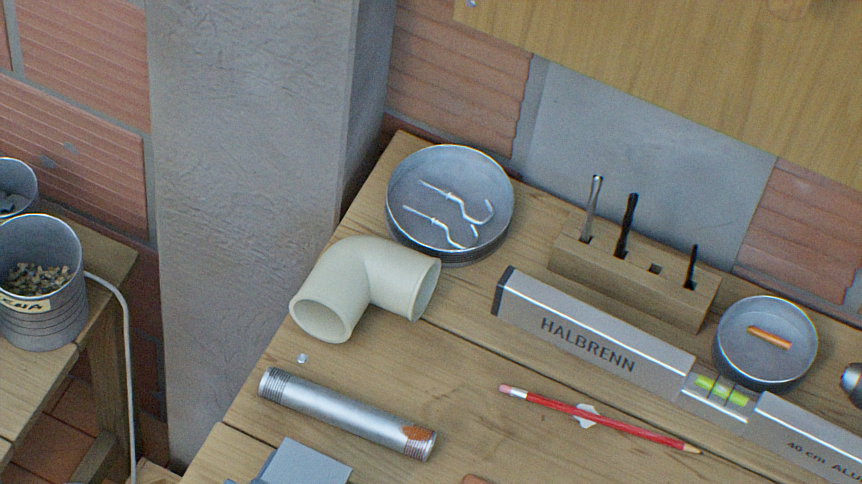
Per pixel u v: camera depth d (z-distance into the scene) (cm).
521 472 168.3
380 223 179.7
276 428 170.2
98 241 219.0
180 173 195.6
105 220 228.8
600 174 177.3
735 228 174.0
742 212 171.8
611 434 169.9
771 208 169.2
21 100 216.3
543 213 180.1
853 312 175.8
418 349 173.7
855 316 176.1
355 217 180.0
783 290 177.6
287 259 198.7
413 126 185.9
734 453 169.0
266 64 173.4
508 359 173.9
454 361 173.2
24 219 207.7
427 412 170.9
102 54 200.8
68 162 222.0
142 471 247.2
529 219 179.8
